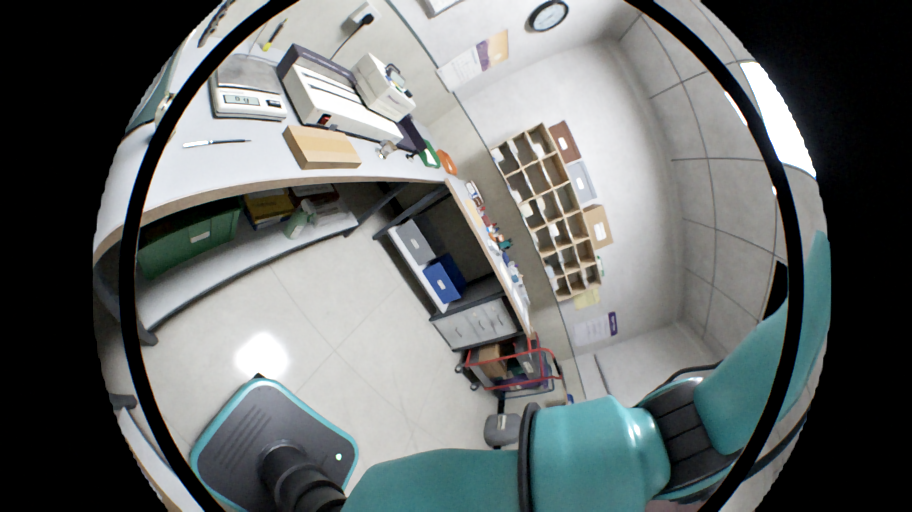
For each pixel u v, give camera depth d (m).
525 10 0.453
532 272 1.936
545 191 1.358
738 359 0.059
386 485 0.168
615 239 1.559
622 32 0.544
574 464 0.110
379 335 1.243
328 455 0.499
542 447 0.136
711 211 0.829
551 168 1.426
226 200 0.402
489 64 0.902
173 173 0.084
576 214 1.505
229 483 0.179
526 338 1.677
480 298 1.695
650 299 1.715
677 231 1.312
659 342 1.696
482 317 1.638
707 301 1.142
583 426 0.135
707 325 1.180
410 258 1.565
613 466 0.092
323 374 0.816
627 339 2.028
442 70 0.815
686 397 0.098
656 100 0.797
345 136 0.432
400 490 0.158
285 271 0.814
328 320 0.958
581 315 2.032
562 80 1.033
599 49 0.778
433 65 0.751
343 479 0.488
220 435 0.241
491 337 1.727
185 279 0.299
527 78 1.095
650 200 1.289
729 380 0.061
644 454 0.089
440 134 1.486
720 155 0.528
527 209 1.452
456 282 1.943
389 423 1.011
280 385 0.483
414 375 1.371
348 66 0.505
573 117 1.172
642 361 1.683
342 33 0.330
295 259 0.883
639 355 1.764
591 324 2.053
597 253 1.671
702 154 0.682
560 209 1.377
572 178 1.259
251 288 0.634
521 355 1.562
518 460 0.129
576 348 2.273
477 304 1.582
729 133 0.366
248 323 0.583
